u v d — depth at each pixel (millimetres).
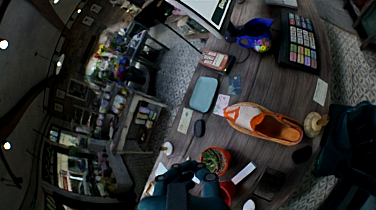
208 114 527
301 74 293
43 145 1461
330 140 178
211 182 133
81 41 3217
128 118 1633
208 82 570
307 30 254
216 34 368
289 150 268
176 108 2040
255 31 408
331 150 148
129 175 2406
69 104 3465
